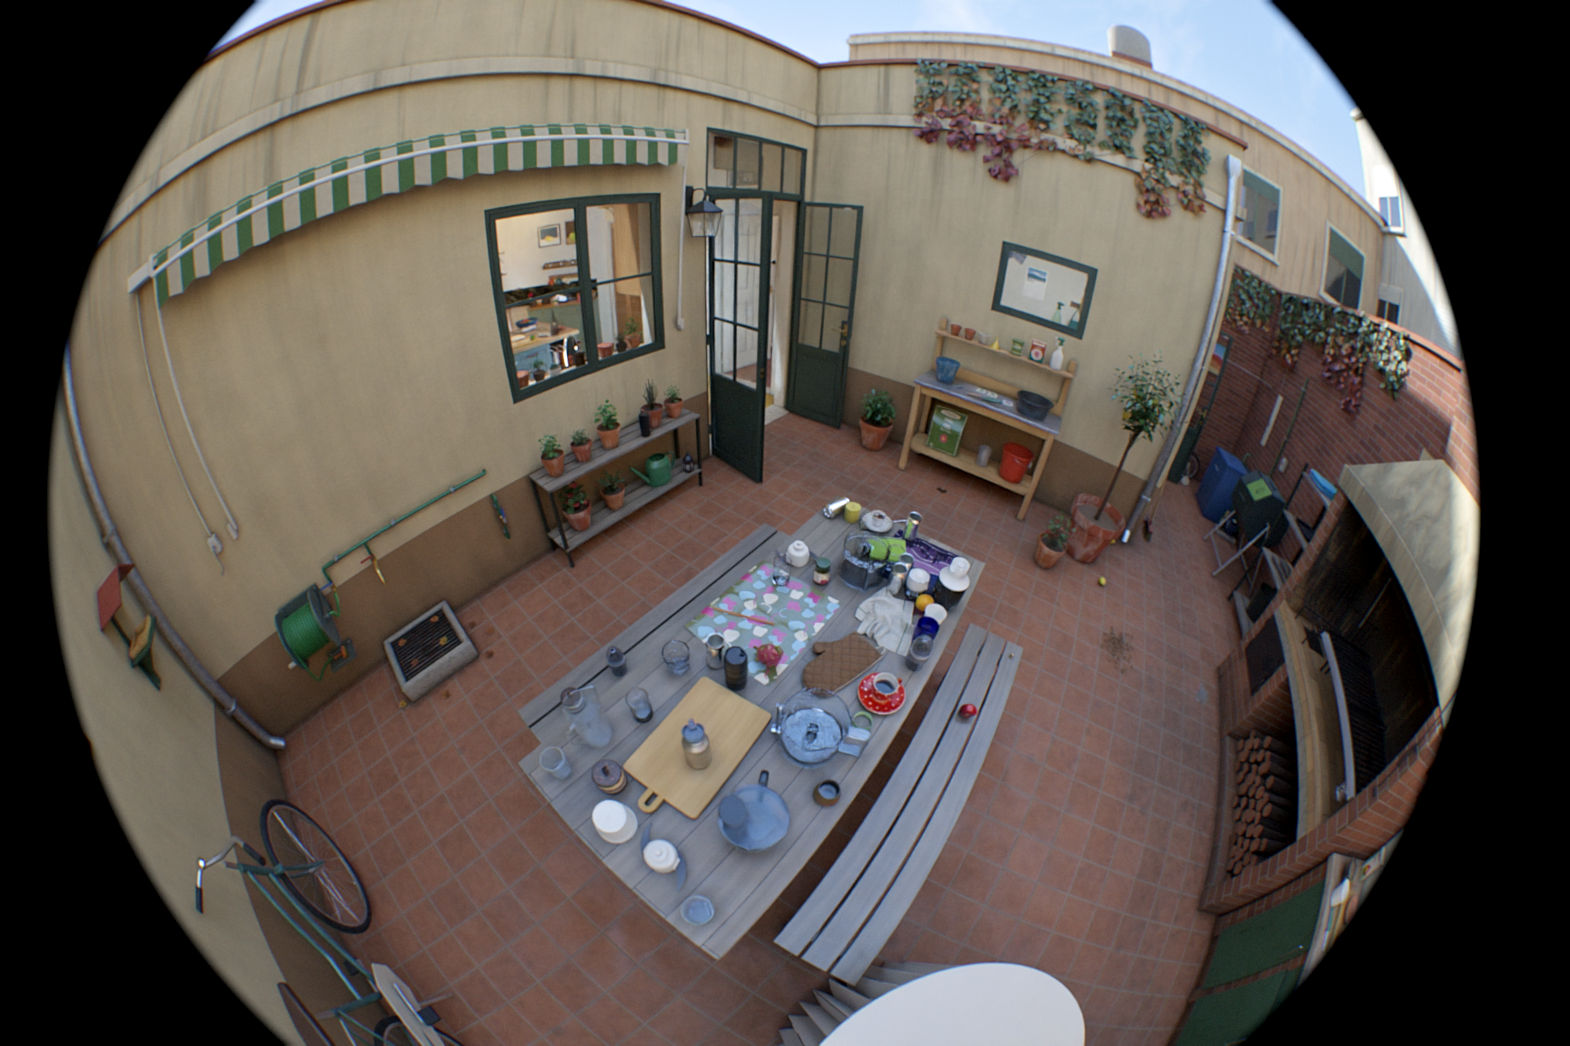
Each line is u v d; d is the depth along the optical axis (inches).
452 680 78.02
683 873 33.50
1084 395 114.66
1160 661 83.17
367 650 73.58
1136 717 71.86
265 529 47.05
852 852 45.09
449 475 81.94
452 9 28.04
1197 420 154.59
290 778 45.24
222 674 37.64
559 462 96.78
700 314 124.24
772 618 62.25
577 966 38.30
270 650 50.13
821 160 128.13
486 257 68.65
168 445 22.62
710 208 97.79
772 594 66.01
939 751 56.45
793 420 180.64
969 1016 19.20
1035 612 100.26
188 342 21.95
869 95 103.92
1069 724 73.88
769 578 68.64
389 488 70.45
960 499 139.86
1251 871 22.48
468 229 62.47
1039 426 114.23
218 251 19.48
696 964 41.77
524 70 48.99
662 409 116.97
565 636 91.66
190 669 26.89
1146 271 83.18
